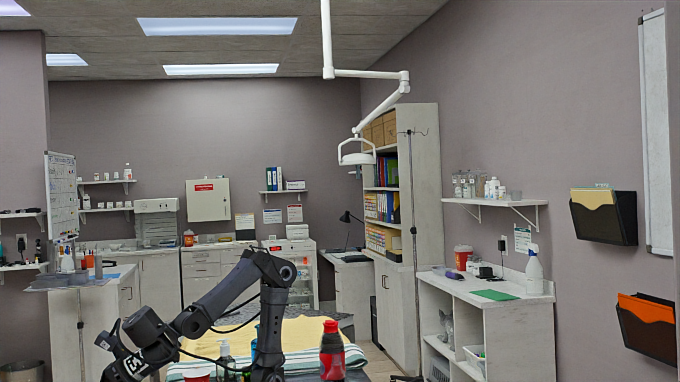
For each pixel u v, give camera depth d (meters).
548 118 3.187
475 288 3.518
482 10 3.918
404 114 4.767
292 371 2.100
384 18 4.898
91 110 6.993
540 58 3.235
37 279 4.228
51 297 4.508
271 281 1.556
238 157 7.282
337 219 7.496
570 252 3.045
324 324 1.937
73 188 5.257
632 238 2.527
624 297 2.475
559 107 3.077
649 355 2.400
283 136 7.371
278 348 1.562
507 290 3.414
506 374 3.164
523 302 3.171
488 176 3.957
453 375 3.680
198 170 7.205
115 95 7.036
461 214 4.451
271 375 1.537
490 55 3.835
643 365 2.541
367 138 5.827
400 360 4.920
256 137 7.316
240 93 7.278
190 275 6.674
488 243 4.010
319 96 7.440
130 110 7.066
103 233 7.031
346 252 7.030
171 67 6.485
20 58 4.722
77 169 6.974
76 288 4.112
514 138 3.573
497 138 3.797
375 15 4.793
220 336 2.665
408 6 4.583
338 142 7.487
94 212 7.011
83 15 4.412
